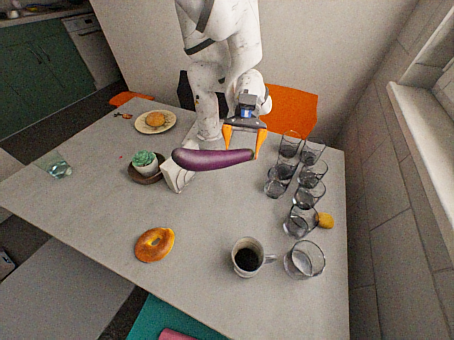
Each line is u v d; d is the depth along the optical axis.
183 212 0.585
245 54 0.431
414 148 0.454
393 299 0.413
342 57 0.960
